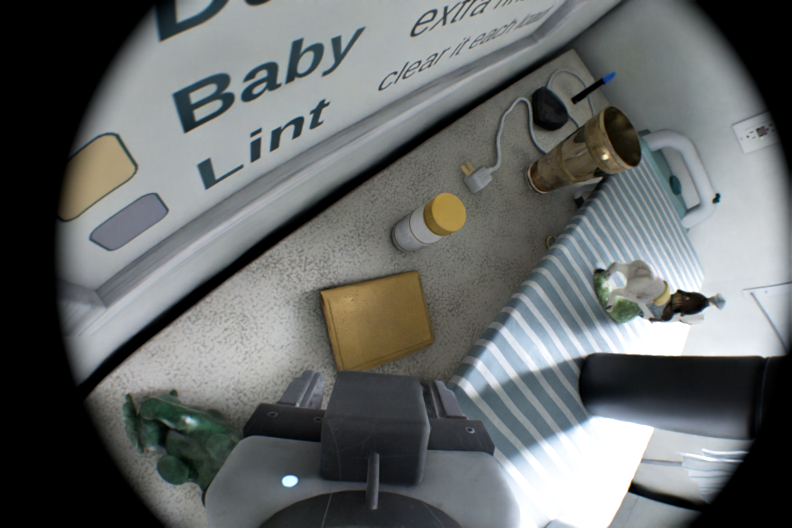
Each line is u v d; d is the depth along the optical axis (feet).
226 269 1.109
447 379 1.313
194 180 0.375
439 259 1.395
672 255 1.662
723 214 2.272
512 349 1.034
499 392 0.982
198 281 0.954
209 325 0.963
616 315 1.280
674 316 1.134
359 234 1.247
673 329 1.543
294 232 1.138
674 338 1.535
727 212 2.241
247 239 0.967
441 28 0.489
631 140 1.429
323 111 0.477
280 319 1.066
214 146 0.345
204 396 0.920
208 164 0.368
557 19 0.888
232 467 0.288
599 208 1.395
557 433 1.063
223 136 0.341
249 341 1.010
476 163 1.591
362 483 0.301
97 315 0.376
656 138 1.912
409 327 1.213
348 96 0.491
